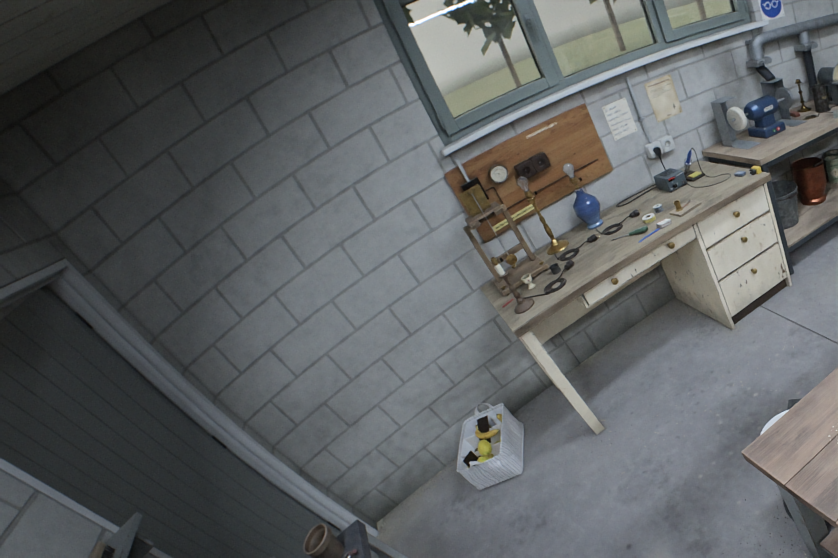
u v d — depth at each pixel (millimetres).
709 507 1978
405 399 2123
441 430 2334
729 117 2650
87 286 777
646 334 2950
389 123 1592
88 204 746
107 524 561
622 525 1975
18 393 610
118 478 952
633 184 2628
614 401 2563
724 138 2759
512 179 2109
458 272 2117
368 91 1463
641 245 2134
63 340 723
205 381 1301
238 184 1200
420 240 1915
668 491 2072
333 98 1366
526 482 2241
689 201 2355
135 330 972
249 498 1468
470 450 2139
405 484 2255
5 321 549
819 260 3180
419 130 1704
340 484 1953
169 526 1153
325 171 1469
